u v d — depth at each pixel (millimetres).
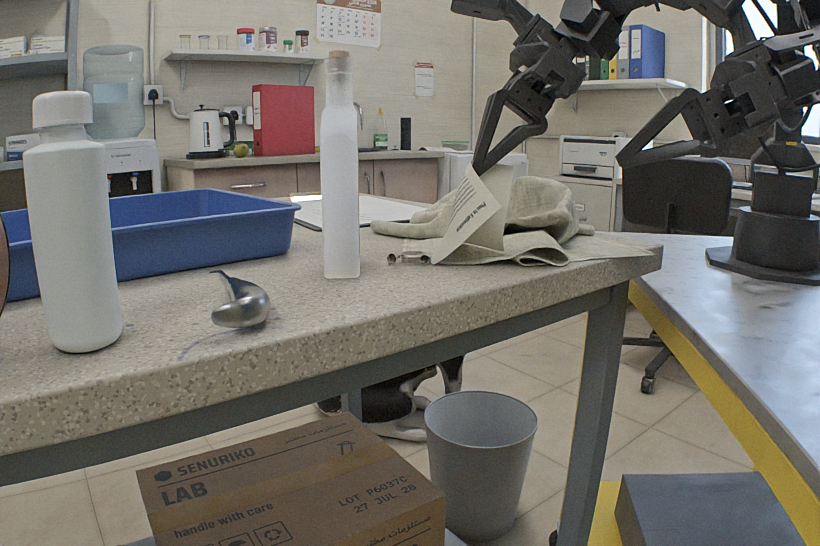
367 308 365
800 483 257
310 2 2632
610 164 2714
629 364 2149
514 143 449
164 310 355
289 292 401
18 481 251
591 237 614
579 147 2852
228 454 822
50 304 262
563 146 2938
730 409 372
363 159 2390
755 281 618
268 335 313
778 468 287
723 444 1516
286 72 2644
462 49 3325
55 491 1244
